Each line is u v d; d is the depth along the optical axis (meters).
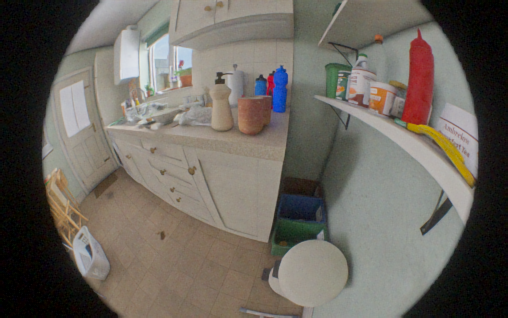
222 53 0.679
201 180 0.472
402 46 0.103
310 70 0.628
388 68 0.209
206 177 0.463
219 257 0.647
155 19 0.490
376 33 0.167
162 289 0.281
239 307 0.322
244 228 0.634
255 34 0.526
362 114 0.177
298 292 0.195
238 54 0.667
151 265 0.411
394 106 0.173
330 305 0.176
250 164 0.358
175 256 0.564
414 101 0.079
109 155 1.104
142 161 0.646
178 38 0.407
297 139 0.887
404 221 0.130
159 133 0.353
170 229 0.762
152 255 0.490
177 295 0.291
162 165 0.546
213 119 0.332
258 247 0.748
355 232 0.331
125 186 1.032
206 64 0.741
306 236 0.694
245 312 0.284
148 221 0.752
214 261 0.612
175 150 0.440
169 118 0.436
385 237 0.172
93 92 0.537
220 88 0.288
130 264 0.308
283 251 0.573
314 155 0.913
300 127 0.836
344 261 0.260
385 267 0.107
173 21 0.339
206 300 0.328
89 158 0.662
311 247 0.338
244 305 0.339
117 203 0.757
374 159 0.336
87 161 0.619
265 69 0.689
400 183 0.187
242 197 0.465
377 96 0.149
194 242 0.717
